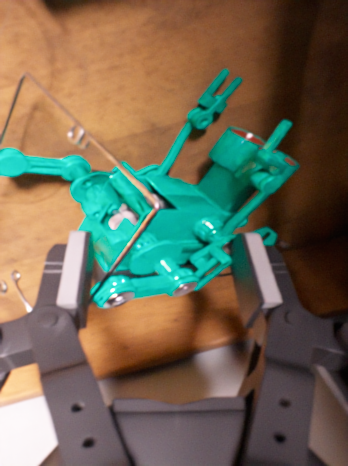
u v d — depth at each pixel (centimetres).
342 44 17.3
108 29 14.4
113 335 29.9
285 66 17.5
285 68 17.6
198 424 9.3
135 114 17.8
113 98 16.9
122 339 29.6
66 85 15.9
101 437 8.4
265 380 9.6
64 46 14.5
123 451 8.2
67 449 8.2
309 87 18.8
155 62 15.9
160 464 8.6
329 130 21.7
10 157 16.0
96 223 17.2
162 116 18.2
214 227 16.7
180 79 16.8
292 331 11.2
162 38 15.2
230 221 15.9
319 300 28.9
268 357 10.5
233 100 18.4
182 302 30.8
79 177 17.5
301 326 11.3
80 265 12.7
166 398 28.1
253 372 11.1
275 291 12.4
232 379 28.2
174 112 18.2
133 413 9.4
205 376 28.7
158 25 14.7
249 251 13.6
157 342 28.9
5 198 20.3
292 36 16.4
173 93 17.3
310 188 25.9
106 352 29.1
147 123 18.4
